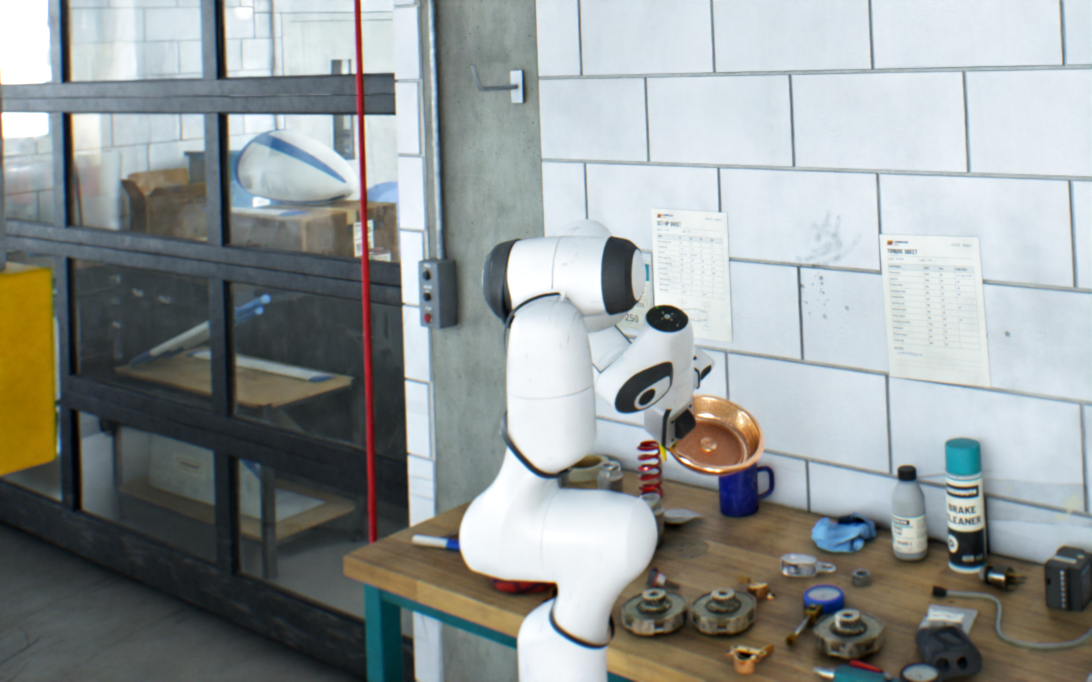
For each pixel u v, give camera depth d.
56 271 4.733
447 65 3.165
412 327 3.238
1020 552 2.237
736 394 2.614
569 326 1.540
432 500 3.192
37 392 1.246
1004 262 2.255
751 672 1.866
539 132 2.969
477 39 3.098
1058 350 2.194
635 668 1.932
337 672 3.686
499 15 3.051
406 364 3.253
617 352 1.947
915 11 2.362
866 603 2.077
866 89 2.426
